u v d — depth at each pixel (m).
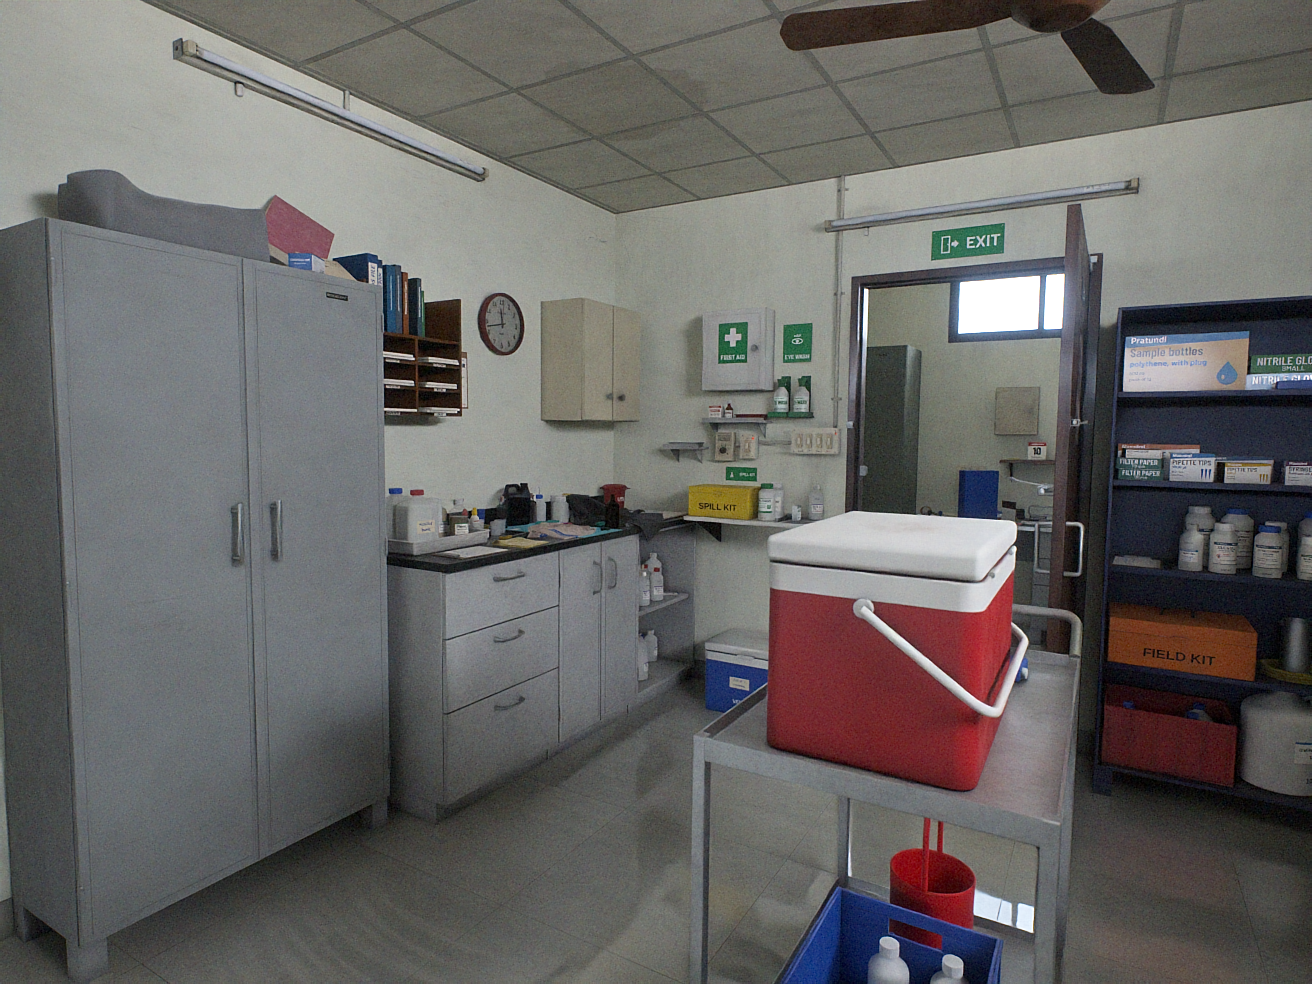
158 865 1.929
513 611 2.768
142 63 2.168
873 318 5.758
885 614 1.069
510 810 2.670
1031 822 0.924
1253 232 2.818
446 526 2.974
